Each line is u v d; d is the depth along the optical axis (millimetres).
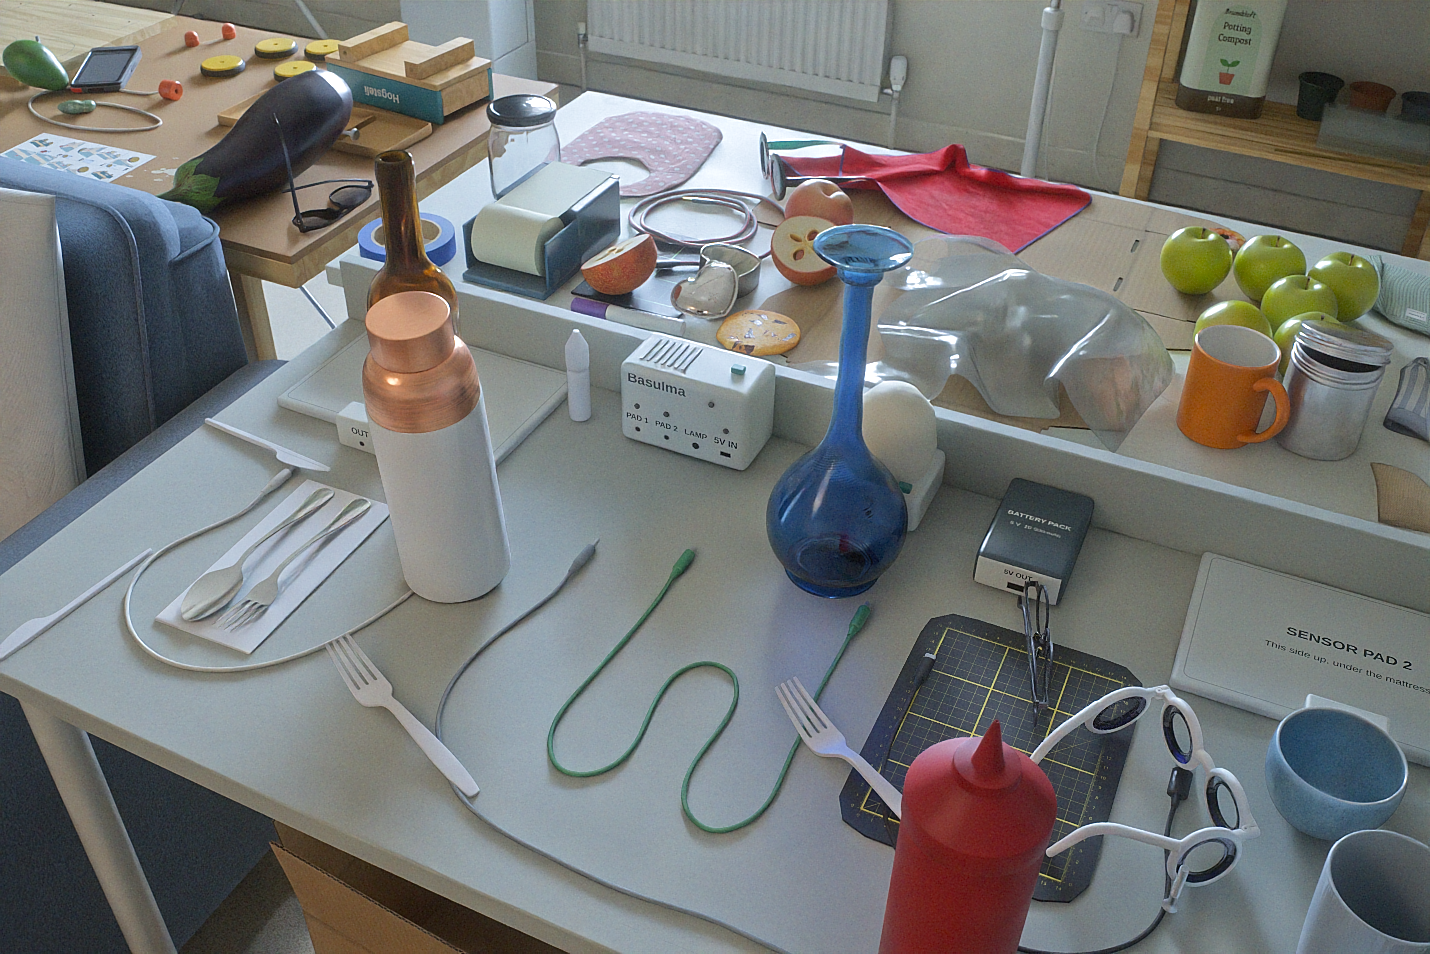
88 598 1063
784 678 1007
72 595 1067
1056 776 930
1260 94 2985
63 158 1761
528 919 840
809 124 3739
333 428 1262
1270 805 913
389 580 1089
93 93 1954
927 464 1134
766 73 3621
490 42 3553
